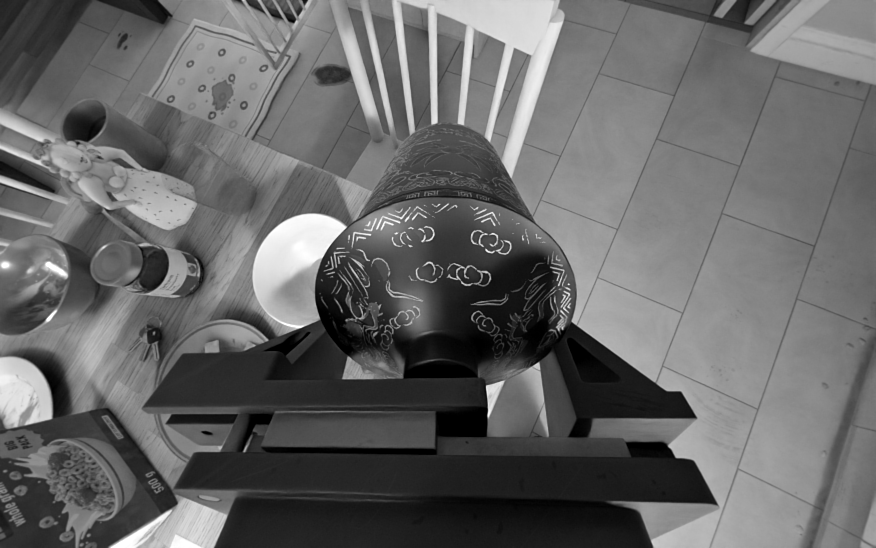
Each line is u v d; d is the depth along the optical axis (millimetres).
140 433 454
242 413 77
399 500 60
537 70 433
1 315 453
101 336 490
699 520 968
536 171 1229
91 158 392
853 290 1025
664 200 1149
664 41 1258
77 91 1605
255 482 62
